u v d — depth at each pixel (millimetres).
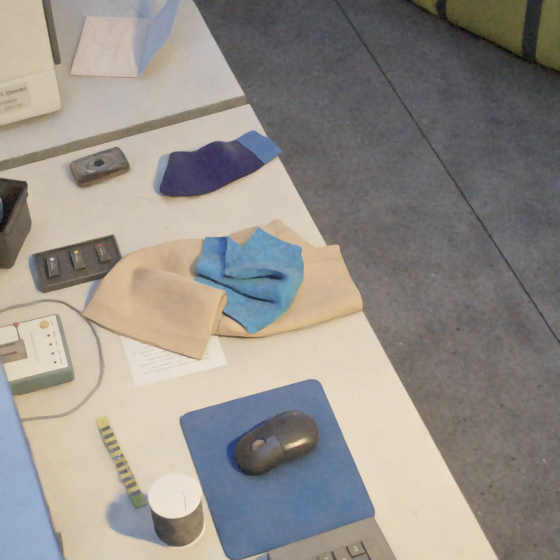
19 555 796
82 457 1885
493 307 3026
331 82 3514
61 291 2077
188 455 1881
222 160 2206
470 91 3476
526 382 2893
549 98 3450
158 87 2364
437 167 3307
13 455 841
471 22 3542
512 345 2957
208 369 1973
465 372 2915
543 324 2991
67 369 1945
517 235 3159
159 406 1935
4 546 800
